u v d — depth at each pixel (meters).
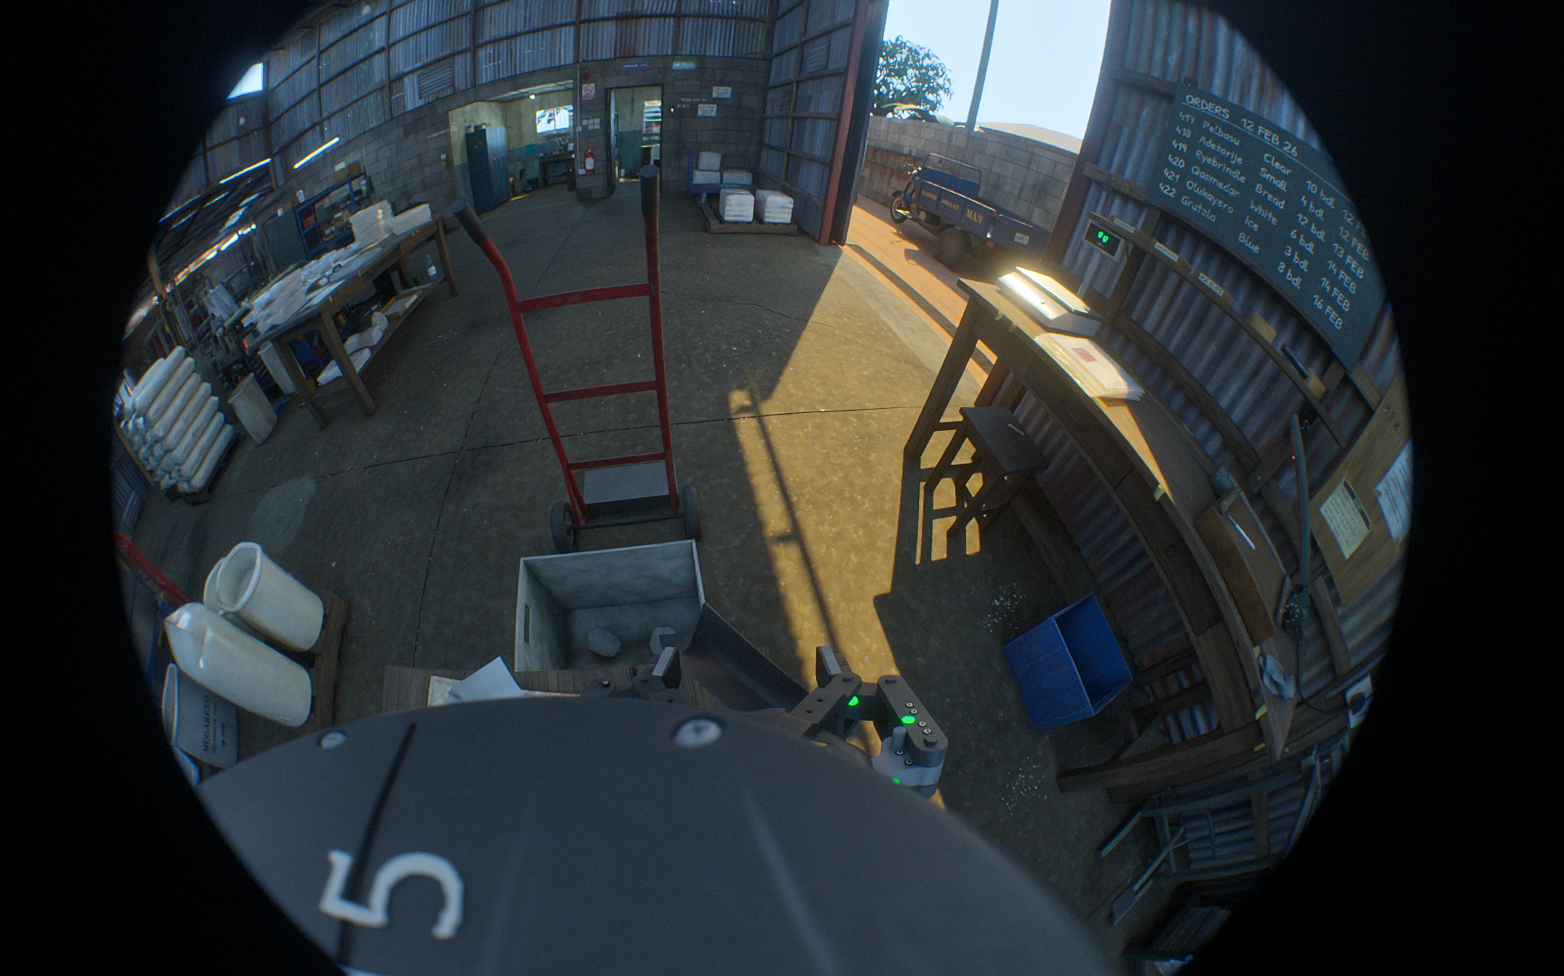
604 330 2.281
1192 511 0.546
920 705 0.128
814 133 3.429
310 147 1.885
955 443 1.413
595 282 2.794
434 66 2.322
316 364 1.696
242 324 1.060
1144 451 0.661
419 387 1.825
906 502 1.593
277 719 0.387
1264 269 0.368
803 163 3.898
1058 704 0.877
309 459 1.347
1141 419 0.764
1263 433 0.552
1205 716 0.641
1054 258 1.340
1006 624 1.241
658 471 1.571
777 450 1.717
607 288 0.784
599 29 3.027
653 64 3.762
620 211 4.586
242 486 1.068
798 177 4.149
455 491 1.390
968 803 0.816
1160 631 0.985
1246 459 0.611
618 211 4.589
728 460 1.653
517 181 6.513
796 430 1.813
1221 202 0.428
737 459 1.661
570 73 3.481
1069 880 0.531
